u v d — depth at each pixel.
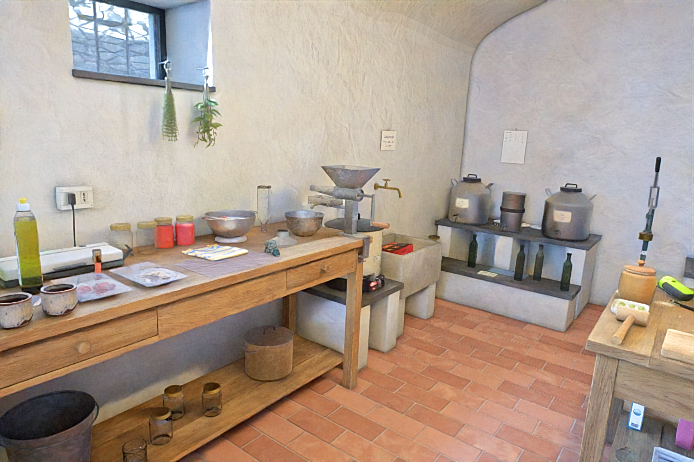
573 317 3.665
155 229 1.966
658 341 1.416
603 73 3.761
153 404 2.034
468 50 4.261
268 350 2.213
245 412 2.006
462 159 4.604
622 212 3.819
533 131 4.153
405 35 3.417
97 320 1.307
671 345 1.332
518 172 4.283
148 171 1.990
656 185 3.447
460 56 4.192
